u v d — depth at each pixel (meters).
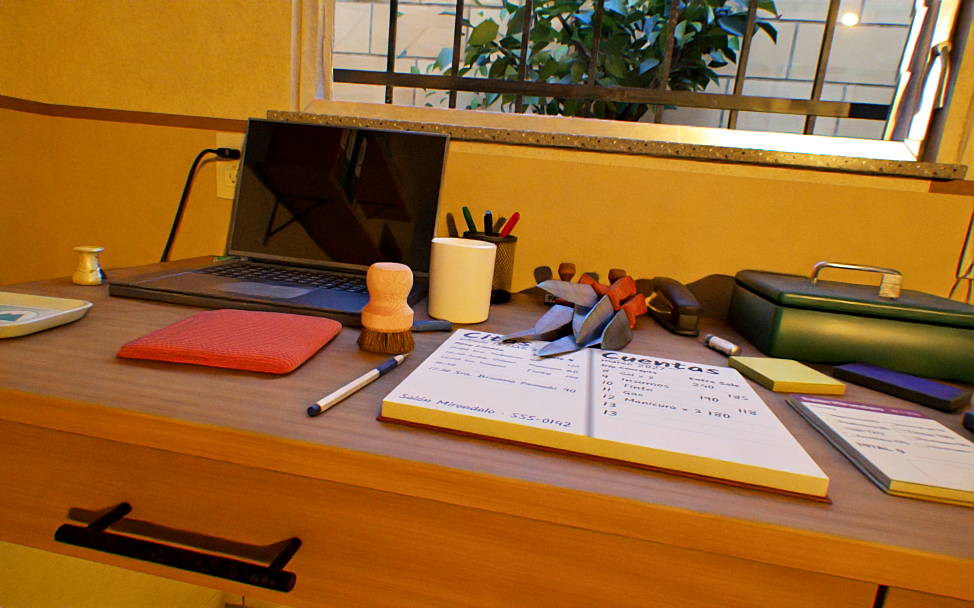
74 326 0.488
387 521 0.333
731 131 0.813
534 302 0.806
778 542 0.280
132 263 0.997
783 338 0.611
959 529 0.293
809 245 0.795
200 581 0.367
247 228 0.820
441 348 0.484
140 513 0.365
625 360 0.502
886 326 0.591
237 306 0.587
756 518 0.284
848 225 0.782
